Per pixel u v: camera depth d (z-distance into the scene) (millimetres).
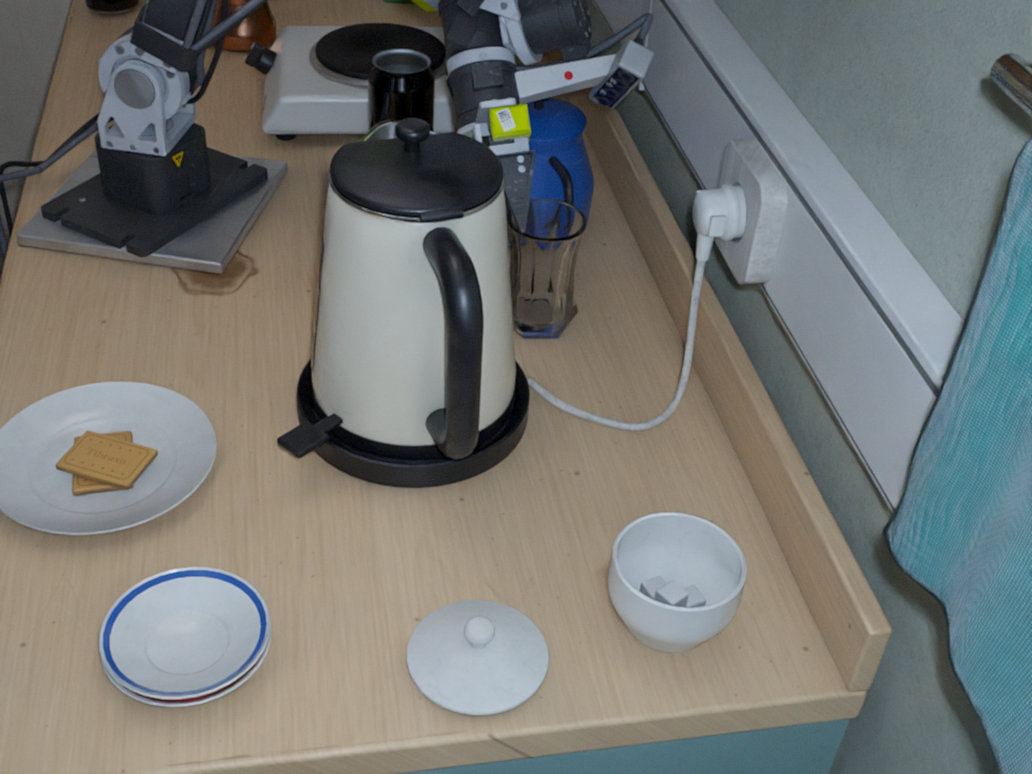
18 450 889
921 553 550
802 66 856
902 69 719
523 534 869
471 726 740
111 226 1109
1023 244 458
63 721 724
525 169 969
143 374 982
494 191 816
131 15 1532
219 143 1287
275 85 1298
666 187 1177
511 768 764
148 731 723
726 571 810
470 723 742
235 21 1020
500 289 861
